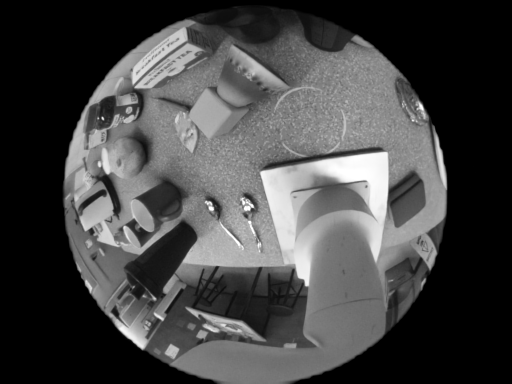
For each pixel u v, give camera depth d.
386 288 1.256
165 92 0.240
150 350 0.906
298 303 1.678
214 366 0.053
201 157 0.282
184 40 0.120
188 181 0.314
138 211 0.289
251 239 0.333
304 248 0.193
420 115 0.101
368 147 0.195
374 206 0.214
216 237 0.361
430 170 0.153
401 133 0.161
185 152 0.286
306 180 0.232
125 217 0.490
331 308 0.087
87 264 0.897
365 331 0.052
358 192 0.209
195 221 0.358
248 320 1.635
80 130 0.217
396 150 0.177
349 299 0.085
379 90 0.146
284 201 0.256
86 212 0.308
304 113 0.205
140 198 0.251
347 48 0.127
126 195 0.421
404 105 0.129
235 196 0.297
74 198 0.498
